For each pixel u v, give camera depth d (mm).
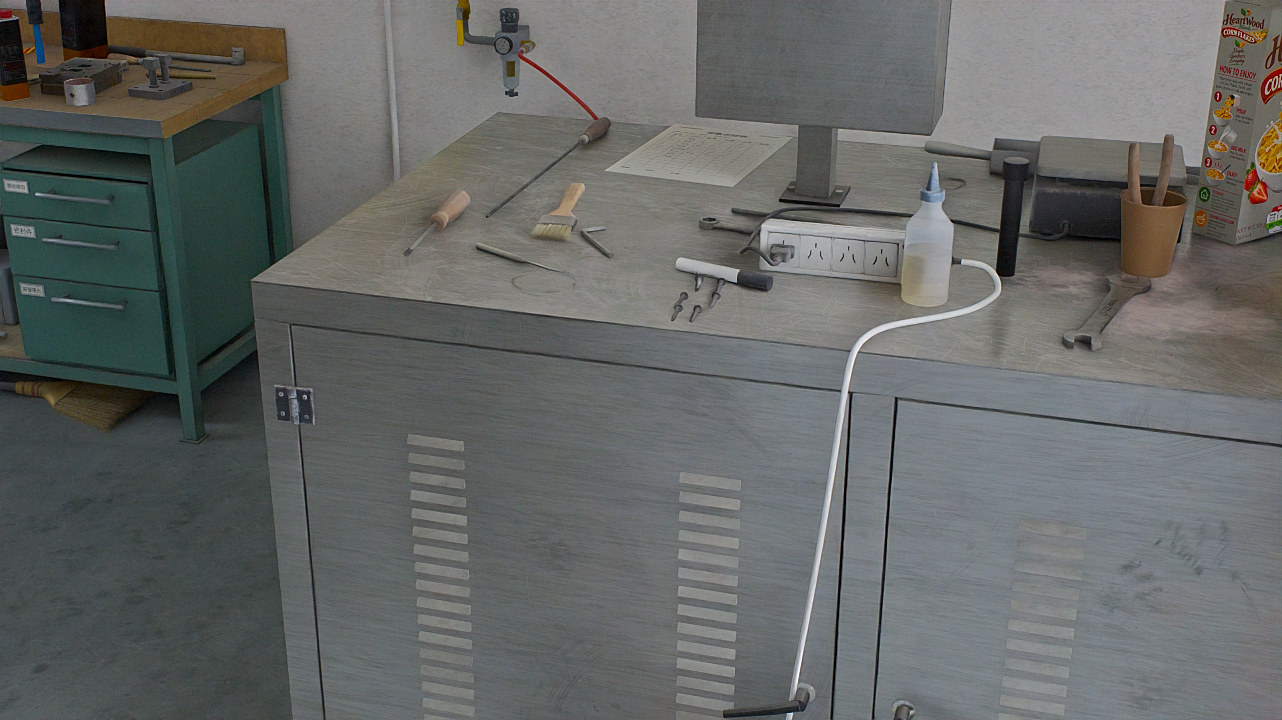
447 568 2167
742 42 2297
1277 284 2085
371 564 2203
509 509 2105
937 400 1877
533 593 2145
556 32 4070
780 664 2076
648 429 2001
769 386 1931
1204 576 1865
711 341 1931
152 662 3236
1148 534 1865
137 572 3551
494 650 2199
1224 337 1923
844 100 2287
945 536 1940
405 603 2212
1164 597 1889
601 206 2367
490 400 2050
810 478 1962
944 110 3867
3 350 4223
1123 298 2013
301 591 2256
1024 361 1855
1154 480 1839
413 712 2281
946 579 1962
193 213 4080
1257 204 2214
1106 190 2207
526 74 4136
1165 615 1898
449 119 4245
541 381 2018
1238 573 1852
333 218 4458
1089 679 1958
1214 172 2216
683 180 2482
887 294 2047
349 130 4341
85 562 3589
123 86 4063
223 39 4317
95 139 3878
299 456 2169
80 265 4013
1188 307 2010
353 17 4213
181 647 3285
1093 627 1930
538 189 2441
